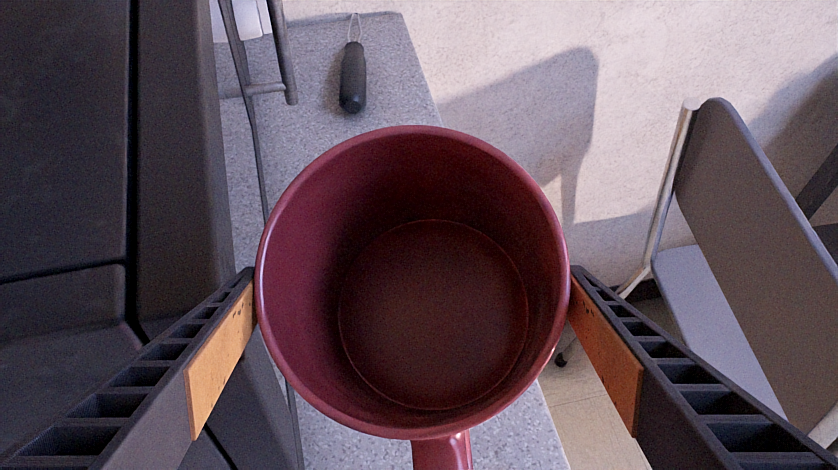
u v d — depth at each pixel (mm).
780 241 709
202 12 339
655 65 959
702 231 902
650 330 139
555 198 1172
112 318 219
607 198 1211
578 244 1320
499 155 170
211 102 305
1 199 246
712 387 113
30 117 271
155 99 282
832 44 1014
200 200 250
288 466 370
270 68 714
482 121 968
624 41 907
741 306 835
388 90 696
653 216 1013
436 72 872
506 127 991
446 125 957
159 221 244
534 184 167
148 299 224
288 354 171
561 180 1132
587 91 969
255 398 289
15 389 236
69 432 102
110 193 249
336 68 715
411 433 158
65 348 223
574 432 1406
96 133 267
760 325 796
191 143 267
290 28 754
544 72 918
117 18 310
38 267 229
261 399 293
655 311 1581
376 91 695
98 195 248
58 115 272
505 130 996
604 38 894
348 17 773
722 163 801
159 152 264
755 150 725
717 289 1077
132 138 273
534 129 1009
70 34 303
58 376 236
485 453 474
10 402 243
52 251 233
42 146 262
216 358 139
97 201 246
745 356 1008
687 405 107
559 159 1084
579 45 893
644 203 1254
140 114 276
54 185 251
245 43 738
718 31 934
